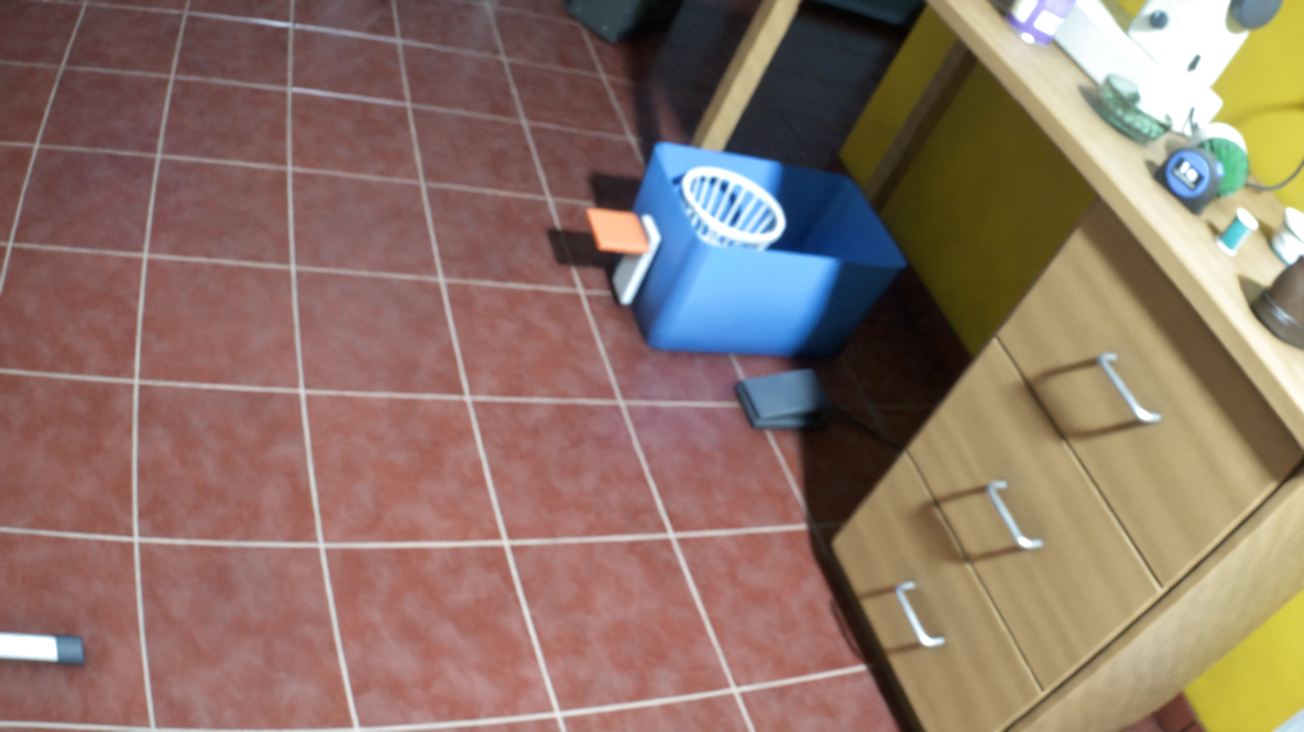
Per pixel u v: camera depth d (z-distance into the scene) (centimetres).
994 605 123.8
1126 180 113.2
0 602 80.7
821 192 198.6
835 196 200.3
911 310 220.6
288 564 109.4
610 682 121.4
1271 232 130.8
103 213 129.0
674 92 246.9
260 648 99.3
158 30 166.0
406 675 107.6
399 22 210.8
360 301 147.0
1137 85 133.1
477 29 224.7
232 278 136.0
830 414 176.3
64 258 118.8
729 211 191.5
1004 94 203.2
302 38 188.5
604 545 137.4
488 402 145.9
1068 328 117.3
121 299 121.0
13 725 72.8
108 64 151.5
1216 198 128.1
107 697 82.5
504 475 137.6
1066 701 116.9
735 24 298.7
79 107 140.2
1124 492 109.2
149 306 123.3
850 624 148.2
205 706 89.8
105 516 97.9
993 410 126.0
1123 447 109.8
